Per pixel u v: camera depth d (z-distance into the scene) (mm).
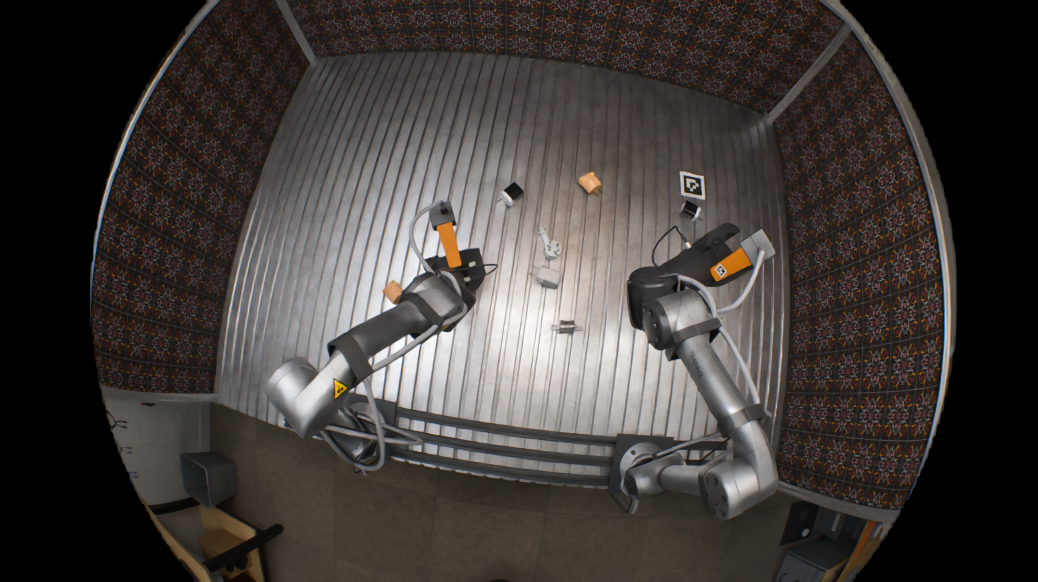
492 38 933
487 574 1553
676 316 455
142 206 473
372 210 907
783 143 944
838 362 664
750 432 349
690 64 895
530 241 902
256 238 894
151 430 1077
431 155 949
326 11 785
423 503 1612
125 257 439
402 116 956
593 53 944
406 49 988
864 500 436
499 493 1633
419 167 929
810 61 689
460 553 1571
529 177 943
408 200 913
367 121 961
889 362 488
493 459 815
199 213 697
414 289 520
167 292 613
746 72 849
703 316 452
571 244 903
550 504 1629
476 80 982
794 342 856
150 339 552
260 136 876
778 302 894
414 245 589
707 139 971
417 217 599
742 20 667
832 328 705
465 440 814
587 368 855
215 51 536
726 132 979
